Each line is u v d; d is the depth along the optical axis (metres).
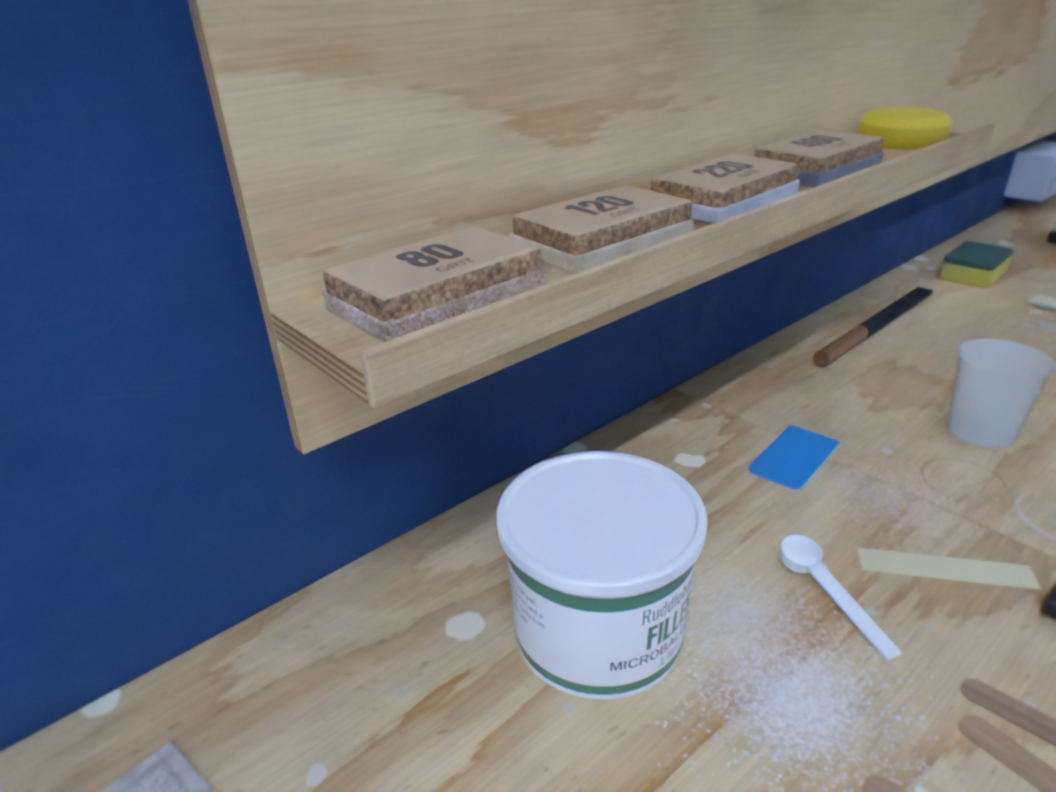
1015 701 0.439
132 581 0.452
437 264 0.399
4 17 0.317
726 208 0.523
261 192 0.387
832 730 0.429
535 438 0.663
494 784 0.407
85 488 0.413
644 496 0.459
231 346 0.440
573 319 0.423
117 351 0.398
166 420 0.430
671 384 0.782
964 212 1.177
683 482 0.467
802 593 0.523
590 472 0.483
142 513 0.441
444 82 0.435
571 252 0.445
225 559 0.491
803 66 0.676
